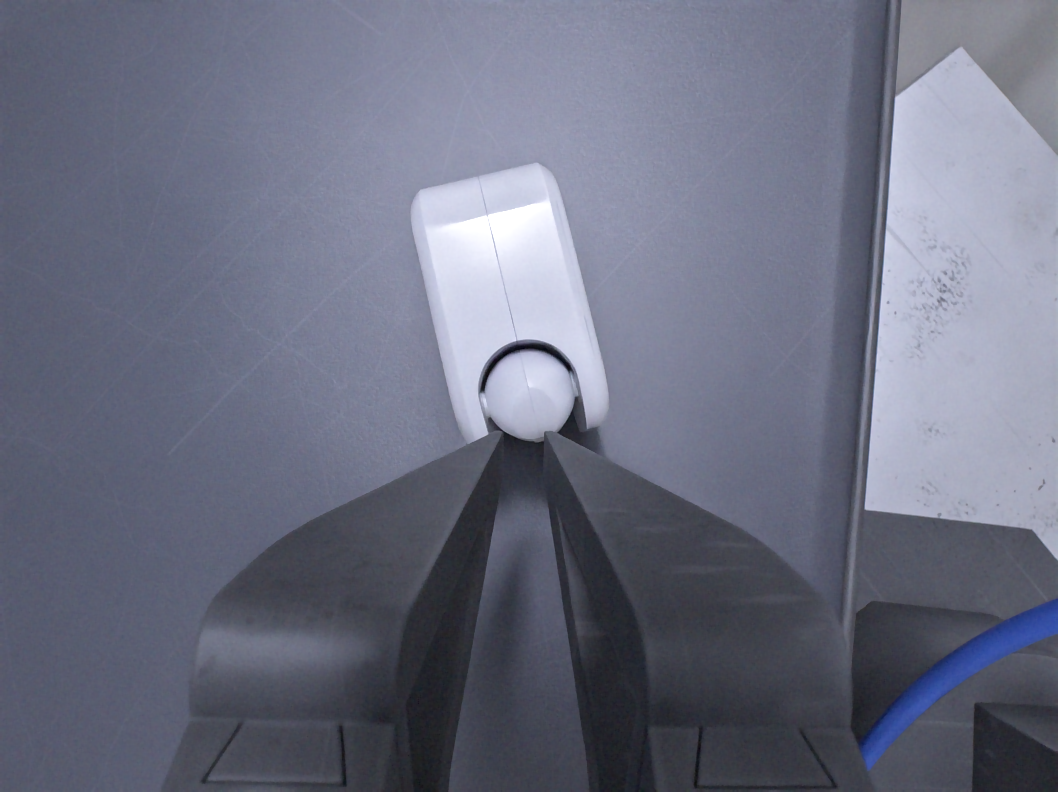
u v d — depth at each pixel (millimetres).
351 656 69
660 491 107
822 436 208
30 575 209
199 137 218
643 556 85
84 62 220
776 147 214
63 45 221
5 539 210
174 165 217
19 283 215
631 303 210
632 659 75
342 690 69
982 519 340
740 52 216
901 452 344
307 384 211
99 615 207
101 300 214
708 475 207
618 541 90
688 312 210
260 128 217
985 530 331
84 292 215
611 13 217
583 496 106
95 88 220
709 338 209
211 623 71
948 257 350
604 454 207
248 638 70
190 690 69
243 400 211
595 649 110
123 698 205
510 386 153
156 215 216
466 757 202
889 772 254
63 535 210
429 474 114
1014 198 352
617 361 209
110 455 211
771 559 83
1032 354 346
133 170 217
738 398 208
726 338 209
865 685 276
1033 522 340
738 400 208
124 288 215
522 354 157
